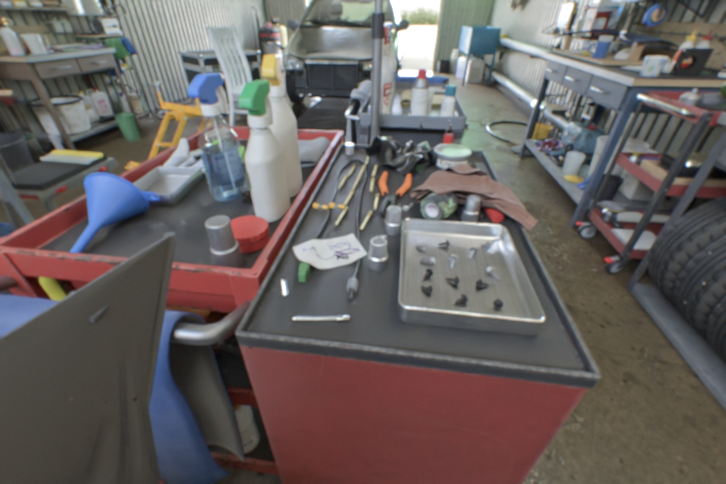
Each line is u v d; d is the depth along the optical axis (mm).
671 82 1642
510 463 465
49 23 3228
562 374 341
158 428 475
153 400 435
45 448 203
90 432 228
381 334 396
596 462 1042
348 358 377
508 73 5700
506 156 3267
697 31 2003
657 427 1131
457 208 654
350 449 509
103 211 593
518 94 4612
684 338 1396
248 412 841
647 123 2362
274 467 842
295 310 427
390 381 395
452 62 7666
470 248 520
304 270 469
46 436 202
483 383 373
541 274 481
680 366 1327
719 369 1276
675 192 1476
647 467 1032
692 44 1860
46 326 195
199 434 491
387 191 690
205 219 662
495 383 370
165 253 259
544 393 368
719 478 1012
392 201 650
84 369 217
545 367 346
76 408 216
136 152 3316
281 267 503
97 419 230
